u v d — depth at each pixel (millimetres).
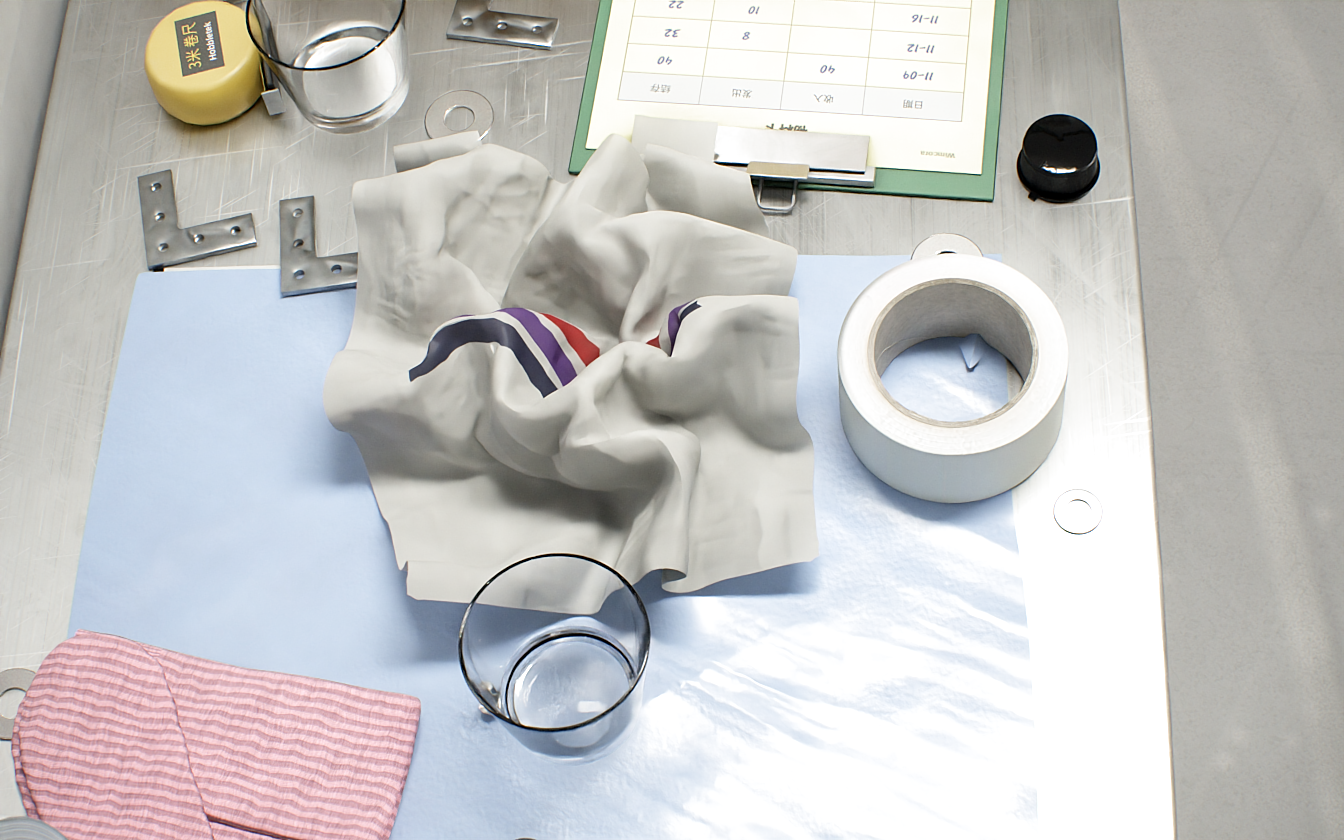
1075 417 1204
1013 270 1185
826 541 1185
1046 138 1257
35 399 1267
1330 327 2117
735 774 1132
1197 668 1979
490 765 1146
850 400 1160
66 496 1237
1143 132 2231
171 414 1253
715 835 1119
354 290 1278
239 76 1314
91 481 1240
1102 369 1216
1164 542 2035
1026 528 1179
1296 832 1904
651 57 1327
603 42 1337
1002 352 1222
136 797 1133
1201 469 2064
